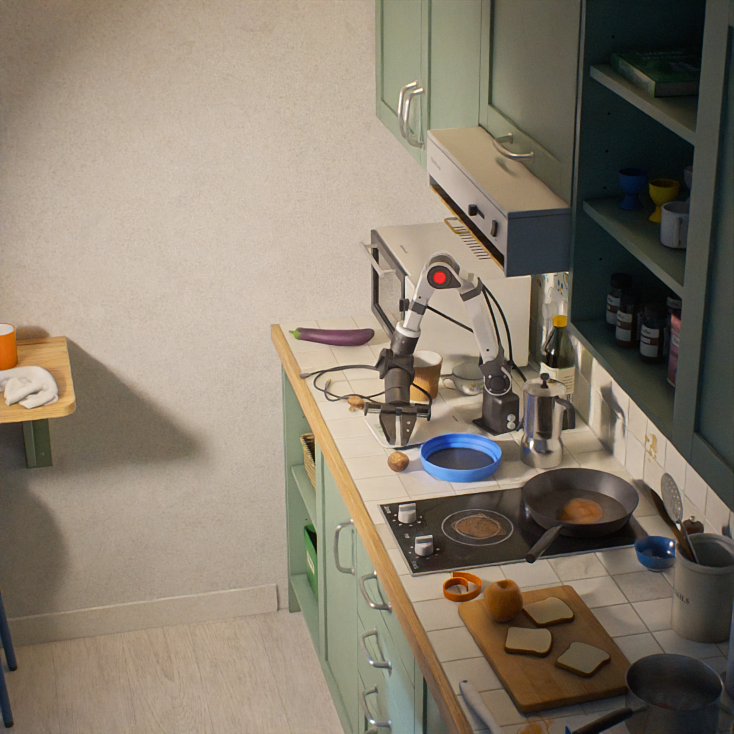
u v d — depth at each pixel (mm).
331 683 3985
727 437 2190
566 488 3364
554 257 2735
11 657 4301
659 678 2697
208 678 4291
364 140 4095
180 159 4000
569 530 3174
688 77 2403
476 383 3776
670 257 2417
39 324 4085
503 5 2970
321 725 4101
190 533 4432
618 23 2564
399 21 3752
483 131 3132
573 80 2622
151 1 3828
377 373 3935
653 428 3280
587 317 2766
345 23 3962
